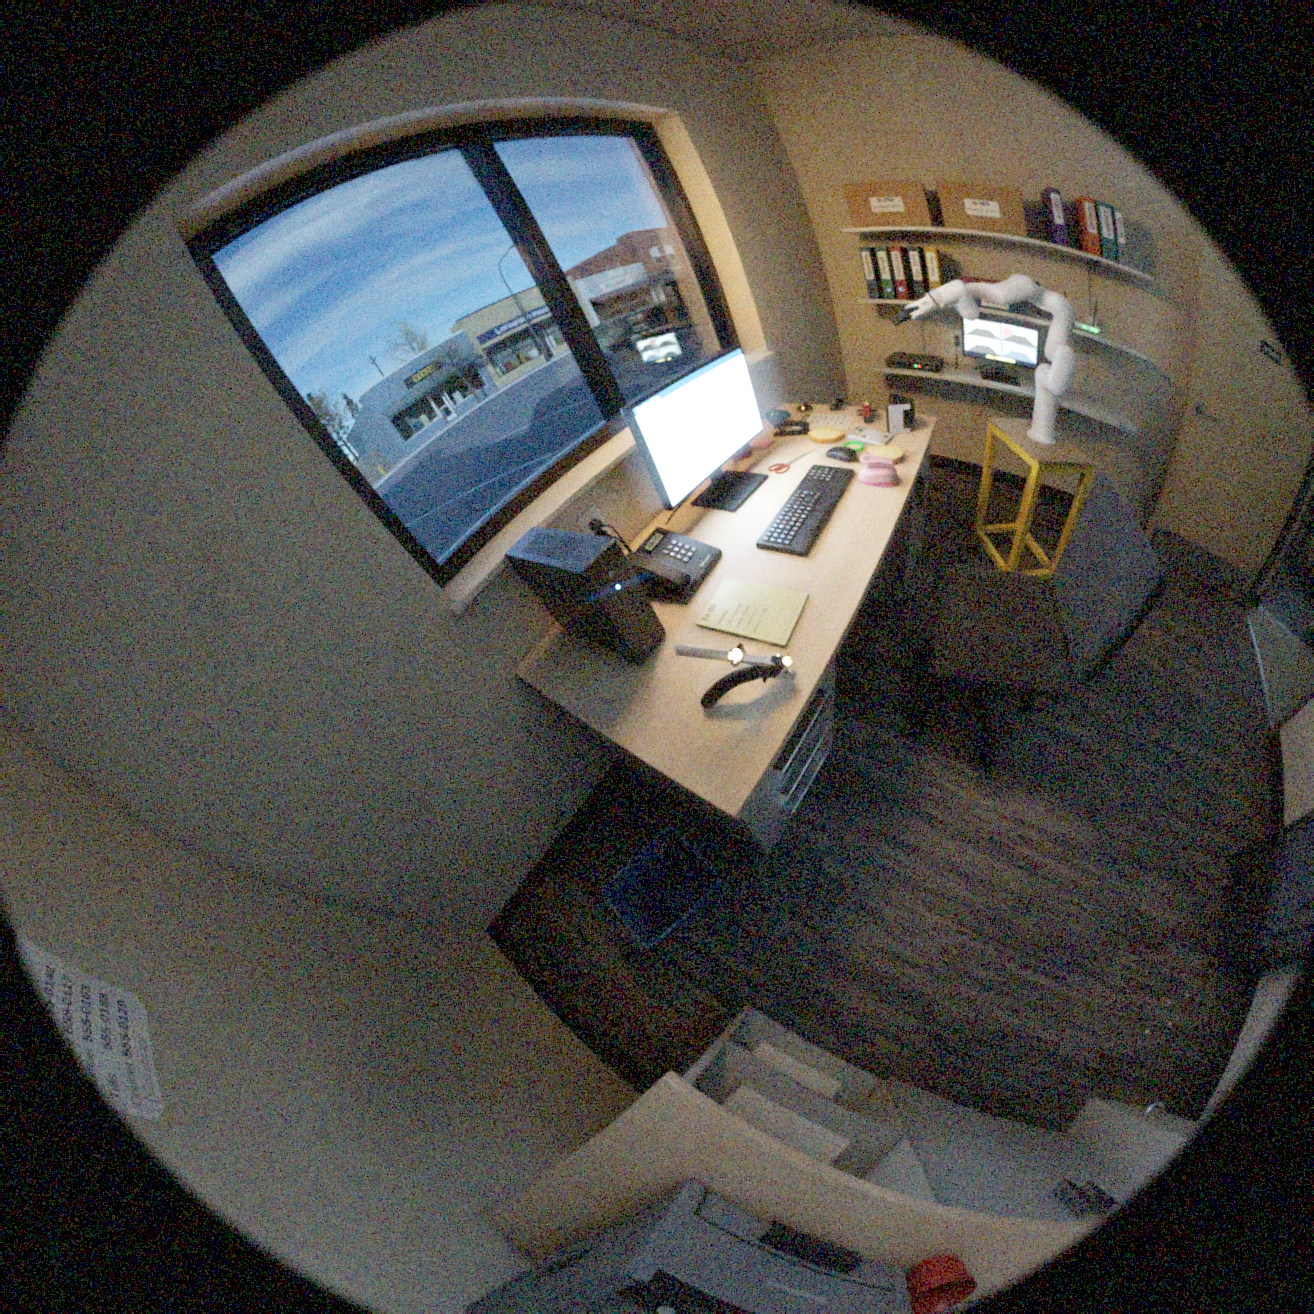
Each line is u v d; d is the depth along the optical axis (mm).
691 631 877
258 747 539
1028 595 872
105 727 215
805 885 1116
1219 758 487
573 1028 974
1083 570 651
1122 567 471
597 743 1398
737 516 1069
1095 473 1165
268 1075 176
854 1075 631
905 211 669
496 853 1188
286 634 546
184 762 391
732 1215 150
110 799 216
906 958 860
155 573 281
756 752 668
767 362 1315
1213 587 719
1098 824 761
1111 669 977
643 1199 199
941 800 1089
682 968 1081
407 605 741
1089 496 582
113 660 227
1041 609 831
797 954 996
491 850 1167
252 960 356
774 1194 174
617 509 1088
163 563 291
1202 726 601
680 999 1018
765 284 1102
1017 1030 546
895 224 758
